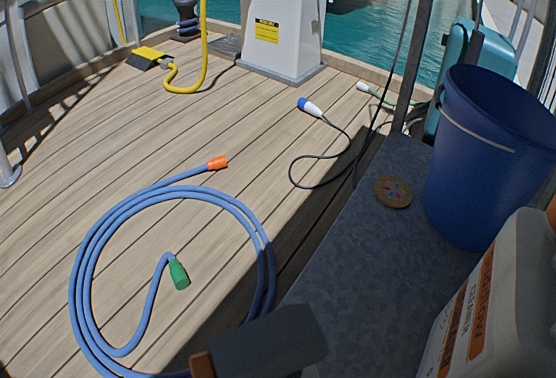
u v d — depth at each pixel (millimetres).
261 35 1470
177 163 1009
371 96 1459
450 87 436
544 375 133
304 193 934
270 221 846
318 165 1037
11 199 810
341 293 453
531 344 147
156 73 1564
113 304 618
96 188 894
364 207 593
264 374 148
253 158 1048
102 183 913
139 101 1326
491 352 182
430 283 464
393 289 458
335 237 535
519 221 243
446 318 342
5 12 904
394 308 432
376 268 488
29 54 1294
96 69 1592
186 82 1477
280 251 773
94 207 833
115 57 1681
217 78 1517
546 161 323
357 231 547
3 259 628
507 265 222
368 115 1312
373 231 548
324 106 1345
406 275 477
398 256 506
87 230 767
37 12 1185
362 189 631
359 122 1262
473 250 504
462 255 505
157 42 1925
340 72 1666
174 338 582
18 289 577
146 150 1054
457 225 494
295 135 1163
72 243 726
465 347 233
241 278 708
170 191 896
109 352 515
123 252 736
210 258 744
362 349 386
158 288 667
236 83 1478
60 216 790
